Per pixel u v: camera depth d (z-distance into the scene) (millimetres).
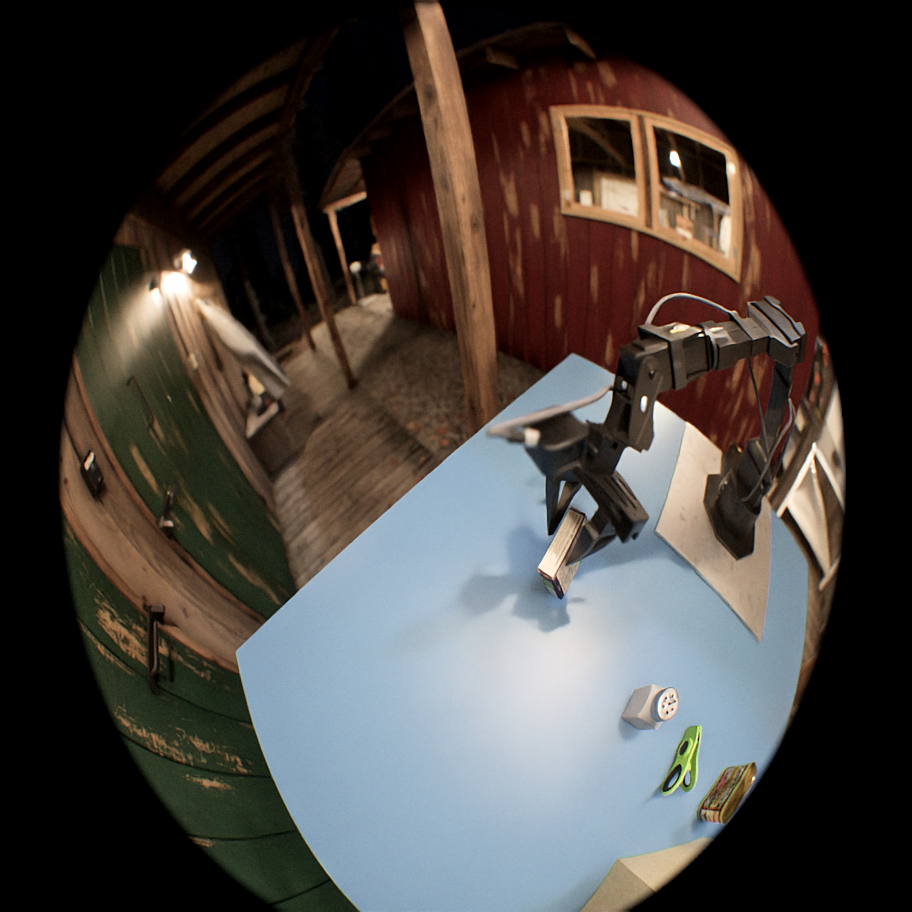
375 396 2411
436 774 252
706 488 388
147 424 393
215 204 999
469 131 344
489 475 549
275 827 171
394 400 2299
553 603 377
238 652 374
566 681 302
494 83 642
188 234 818
